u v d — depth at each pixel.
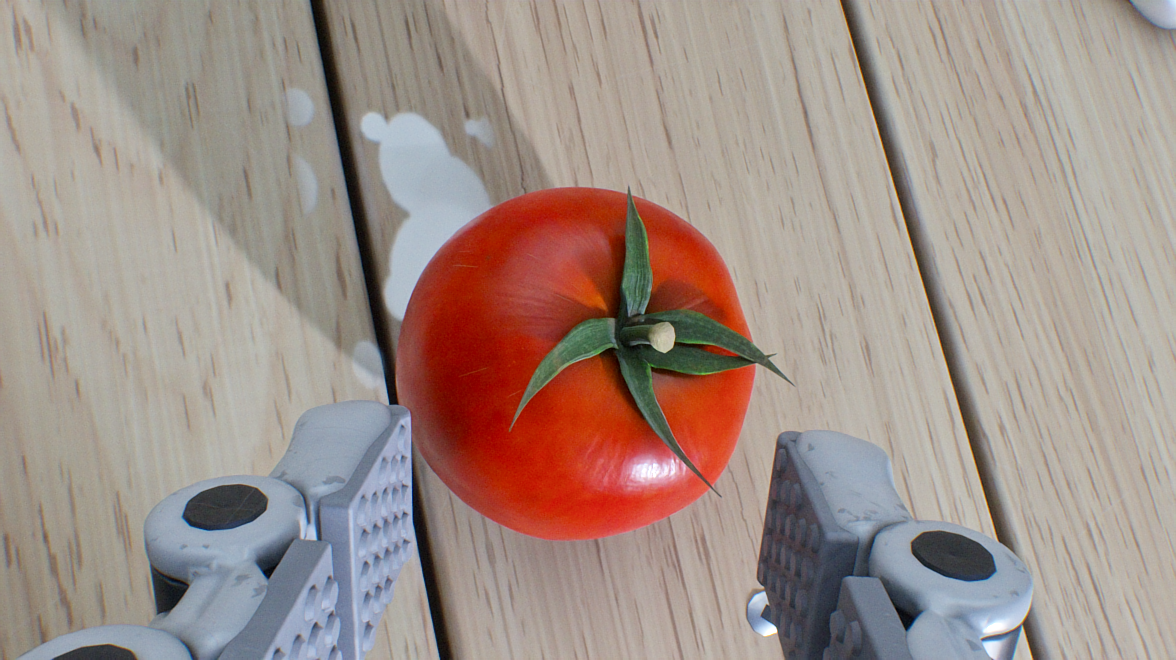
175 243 0.175
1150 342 0.248
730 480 0.200
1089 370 0.239
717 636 0.192
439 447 0.147
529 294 0.138
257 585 0.077
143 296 0.171
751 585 0.196
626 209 0.153
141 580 0.161
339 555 0.093
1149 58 0.273
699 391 0.147
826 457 0.103
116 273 0.170
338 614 0.096
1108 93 0.264
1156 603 0.230
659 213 0.157
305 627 0.079
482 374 0.137
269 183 0.183
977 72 0.250
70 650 0.068
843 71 0.235
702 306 0.150
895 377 0.220
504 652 0.177
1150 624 0.228
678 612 0.190
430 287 0.148
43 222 0.168
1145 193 0.260
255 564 0.080
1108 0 0.273
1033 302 0.238
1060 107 0.257
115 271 0.170
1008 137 0.248
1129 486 0.235
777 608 0.107
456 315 0.140
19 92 0.172
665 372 0.146
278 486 0.091
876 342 0.220
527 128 0.203
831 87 0.233
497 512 0.152
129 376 0.167
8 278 0.164
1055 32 0.263
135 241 0.172
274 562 0.084
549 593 0.183
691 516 0.196
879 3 0.244
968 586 0.082
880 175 0.232
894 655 0.074
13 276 0.165
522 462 0.139
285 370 0.176
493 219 0.149
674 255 0.151
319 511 0.091
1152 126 0.267
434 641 0.175
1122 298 0.249
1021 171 0.247
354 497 0.092
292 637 0.076
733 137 0.220
